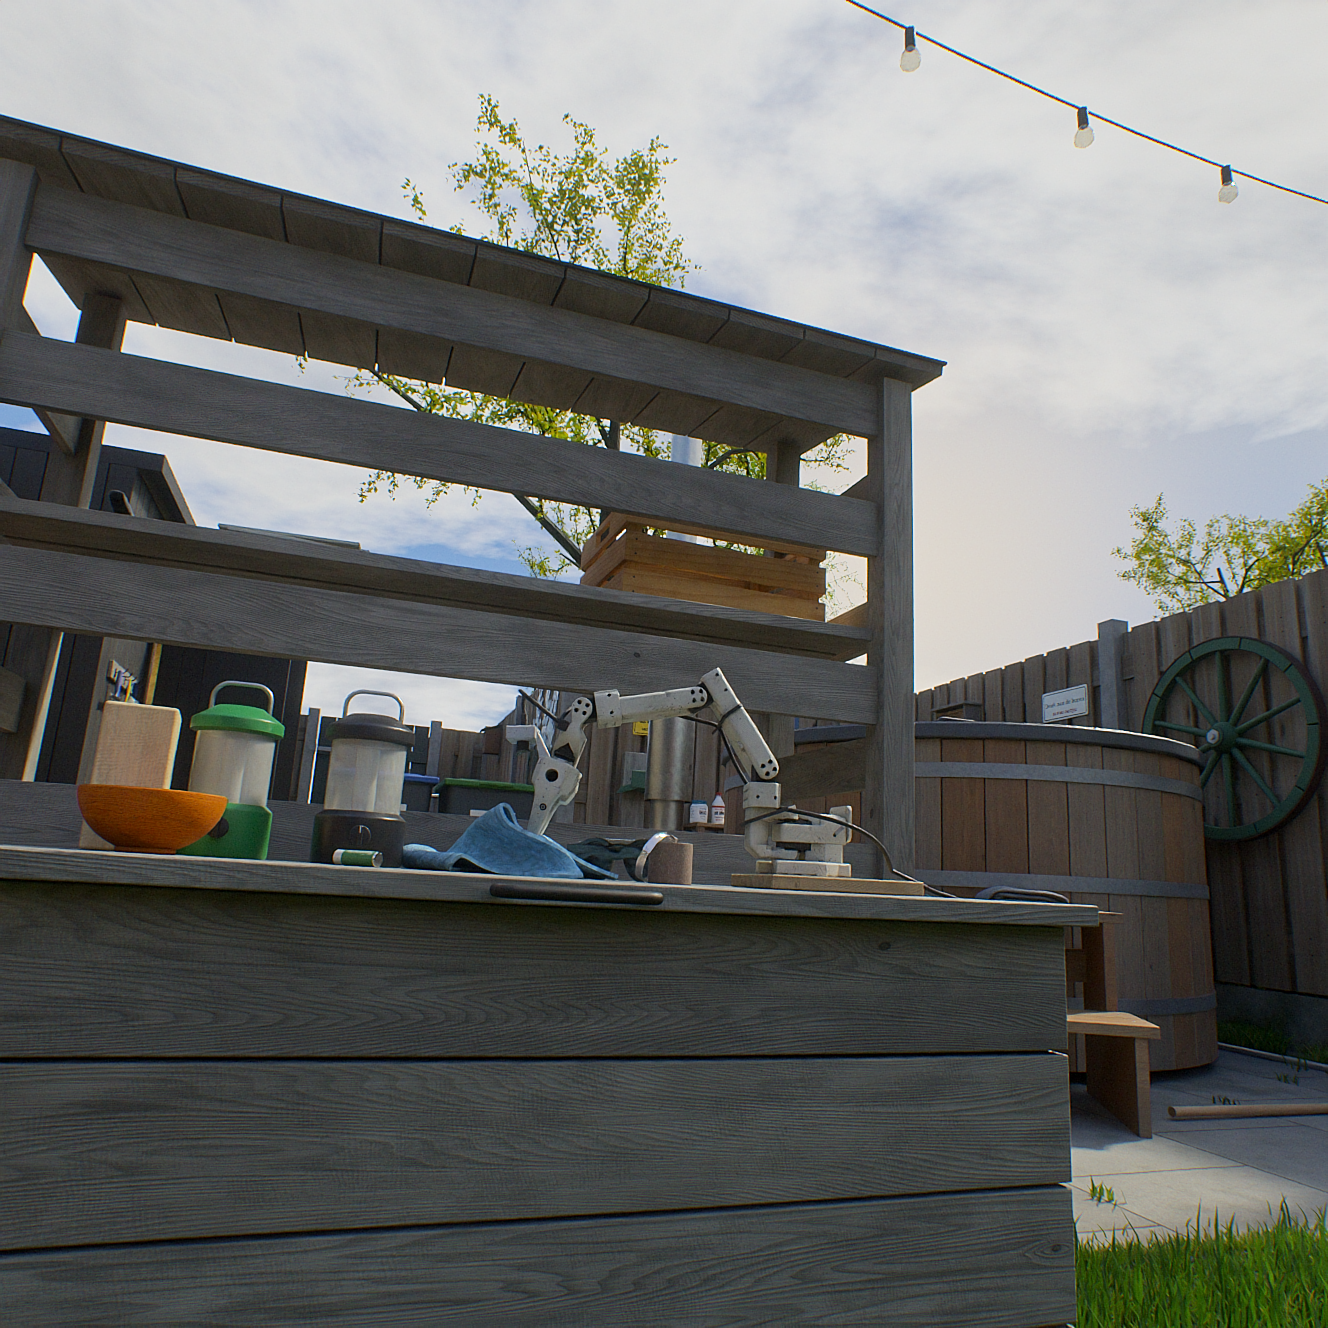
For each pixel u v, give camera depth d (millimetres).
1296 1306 1235
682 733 3315
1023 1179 829
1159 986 2801
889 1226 779
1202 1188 1748
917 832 2873
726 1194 740
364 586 1484
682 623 1582
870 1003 813
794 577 1722
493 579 1426
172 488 5309
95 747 4847
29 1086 606
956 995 842
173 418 1298
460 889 690
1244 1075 2949
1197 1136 2140
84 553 1381
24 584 1198
